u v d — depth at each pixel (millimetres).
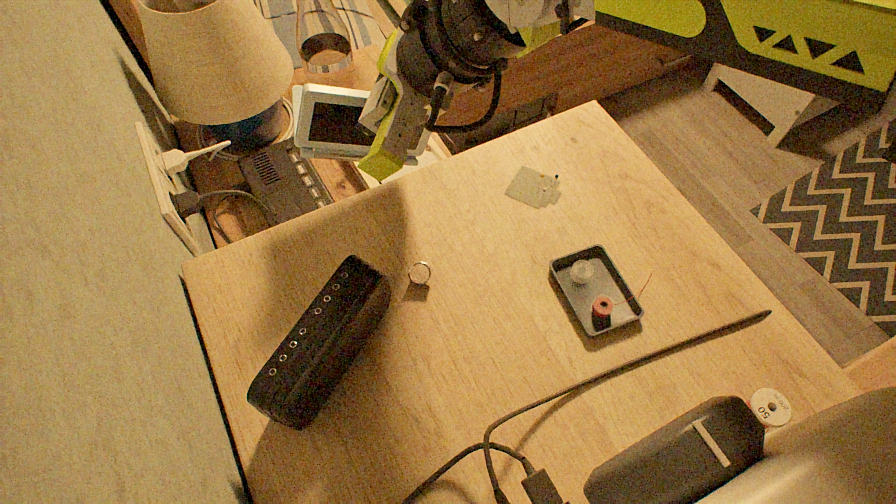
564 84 1463
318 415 450
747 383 468
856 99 181
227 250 531
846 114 1675
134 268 403
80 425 237
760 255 1411
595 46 1398
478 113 1386
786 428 224
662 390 464
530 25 289
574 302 504
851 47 172
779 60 192
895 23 160
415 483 424
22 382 210
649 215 557
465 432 444
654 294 511
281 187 788
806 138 1622
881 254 1413
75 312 279
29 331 230
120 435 268
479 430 445
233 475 417
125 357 316
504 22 297
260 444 438
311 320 420
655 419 451
